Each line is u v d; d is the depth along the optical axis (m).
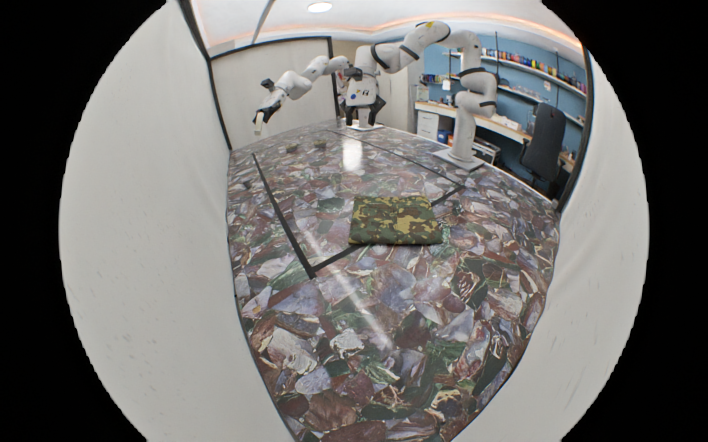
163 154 0.176
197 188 0.334
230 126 1.120
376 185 0.585
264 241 0.437
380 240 0.395
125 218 0.078
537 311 0.223
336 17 1.633
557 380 0.050
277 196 0.591
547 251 0.319
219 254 0.338
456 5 0.734
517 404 0.080
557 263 0.269
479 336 0.230
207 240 0.300
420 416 0.155
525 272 0.296
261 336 0.264
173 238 0.178
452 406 0.155
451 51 1.926
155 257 0.122
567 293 0.155
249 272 0.369
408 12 1.339
